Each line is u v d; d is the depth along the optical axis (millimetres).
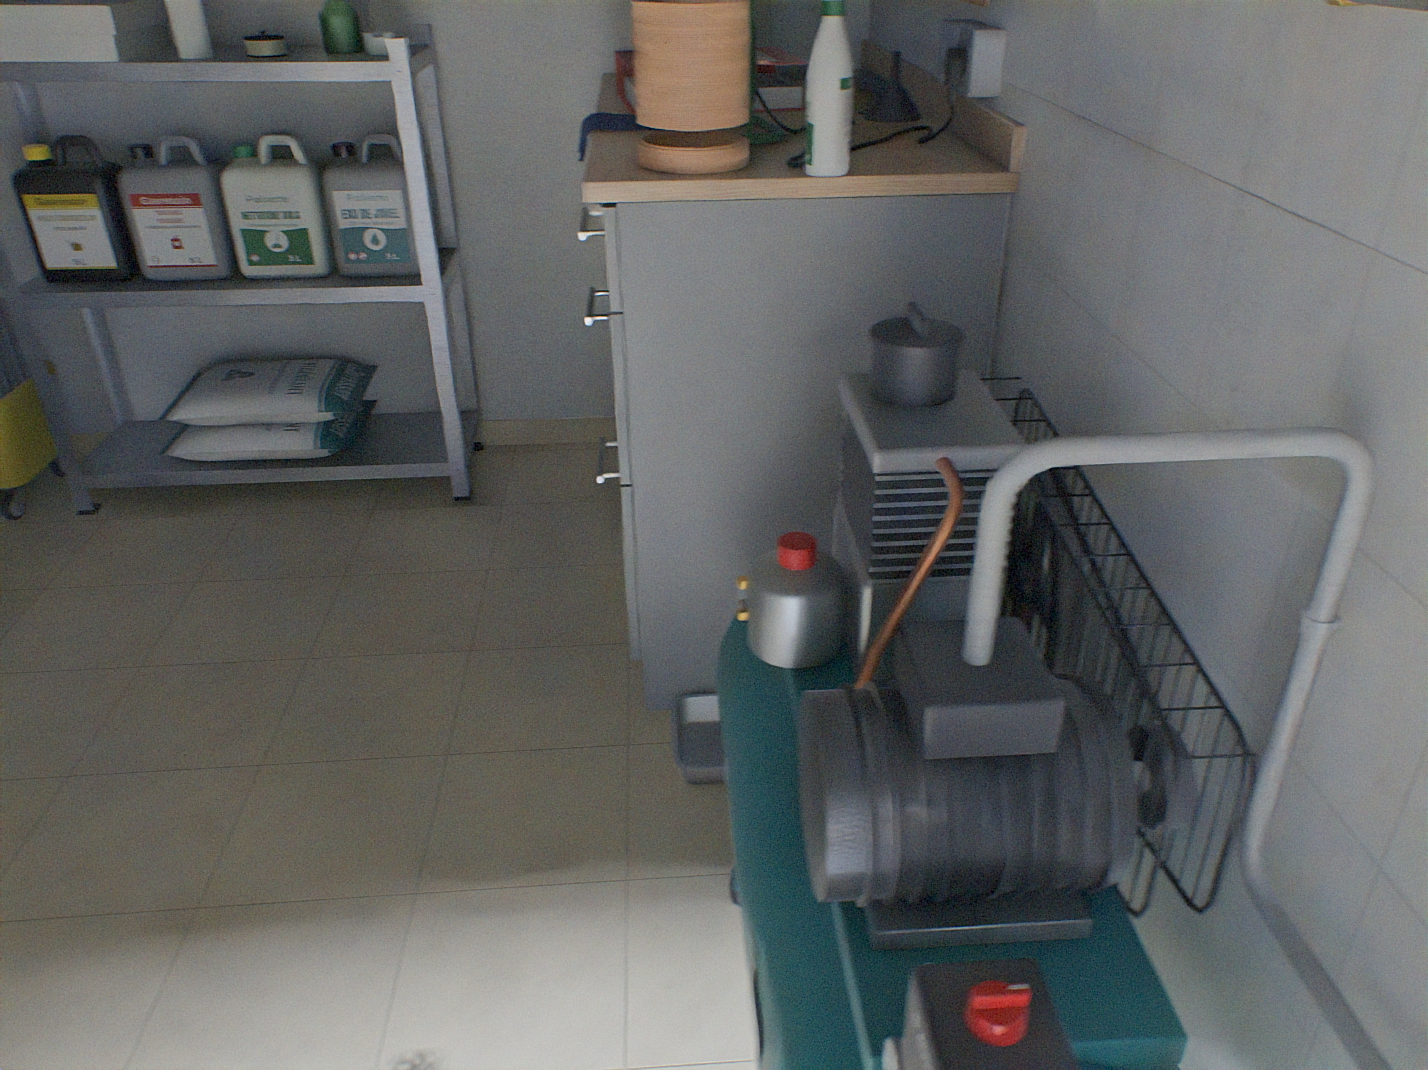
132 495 2681
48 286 2386
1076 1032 798
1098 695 859
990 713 784
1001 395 1654
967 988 664
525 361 2821
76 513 2602
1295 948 873
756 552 1802
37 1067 1362
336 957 1495
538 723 1918
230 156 2534
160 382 2781
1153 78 1130
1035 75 1463
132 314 2693
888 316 1621
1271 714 957
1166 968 1184
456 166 2578
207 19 2397
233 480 2583
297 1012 1422
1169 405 1120
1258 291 950
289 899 1583
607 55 2485
